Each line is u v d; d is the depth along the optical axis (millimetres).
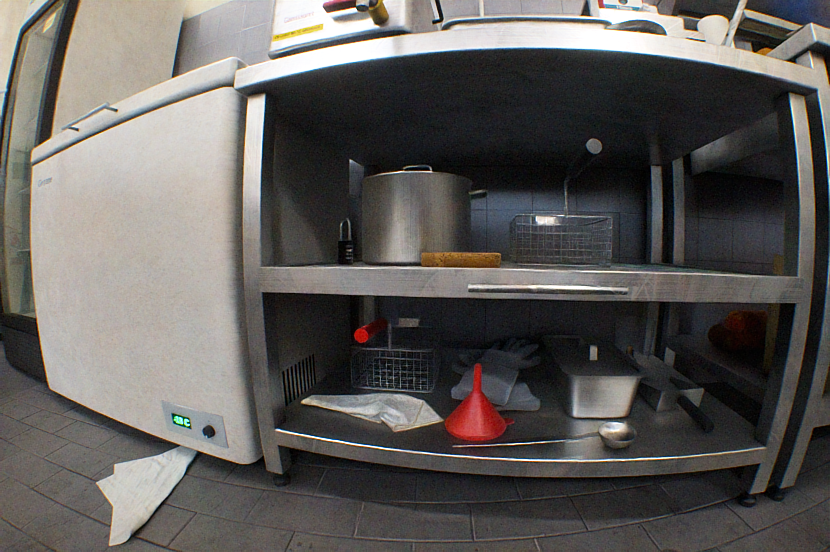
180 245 577
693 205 995
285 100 573
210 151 545
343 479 651
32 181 702
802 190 370
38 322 749
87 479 497
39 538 311
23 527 314
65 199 659
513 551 455
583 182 1066
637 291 423
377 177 664
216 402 598
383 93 572
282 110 618
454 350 1132
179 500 515
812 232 372
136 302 620
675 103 508
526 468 504
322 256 927
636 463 469
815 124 361
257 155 537
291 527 499
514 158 1009
